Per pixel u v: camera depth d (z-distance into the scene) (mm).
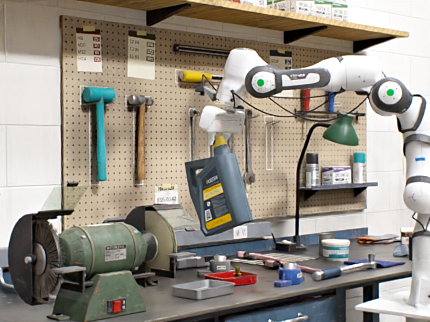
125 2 2908
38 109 2764
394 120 4258
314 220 3802
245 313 2417
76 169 2848
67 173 2822
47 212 1998
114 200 2964
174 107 3165
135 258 2198
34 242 2084
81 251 2087
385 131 4202
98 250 2114
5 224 2680
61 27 2828
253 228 3438
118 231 2190
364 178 3914
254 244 3478
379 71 2520
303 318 2539
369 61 2519
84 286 1999
